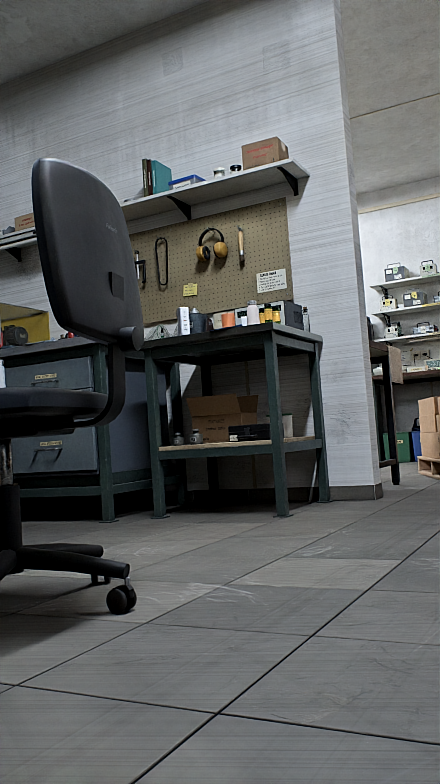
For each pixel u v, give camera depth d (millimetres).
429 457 4449
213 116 3706
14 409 1267
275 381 2858
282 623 1253
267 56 3566
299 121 3474
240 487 3573
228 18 3679
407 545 1967
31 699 959
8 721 886
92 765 748
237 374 3598
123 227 1588
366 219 7008
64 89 4196
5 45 4030
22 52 4112
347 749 744
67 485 3238
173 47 3837
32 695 974
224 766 725
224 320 3339
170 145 3829
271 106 3548
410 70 4639
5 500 1479
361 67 4556
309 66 3457
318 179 3418
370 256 6979
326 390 3370
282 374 3481
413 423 6736
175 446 3085
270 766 718
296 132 3480
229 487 3603
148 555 2108
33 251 4278
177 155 3806
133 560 2037
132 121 3954
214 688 952
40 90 4286
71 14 3784
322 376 3382
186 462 3727
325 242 3393
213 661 1067
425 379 6635
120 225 1563
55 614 1441
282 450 2853
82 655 1145
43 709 919
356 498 3281
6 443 1502
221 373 3642
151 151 3887
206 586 1609
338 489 3323
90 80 4104
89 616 1404
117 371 1437
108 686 990
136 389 3438
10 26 3853
